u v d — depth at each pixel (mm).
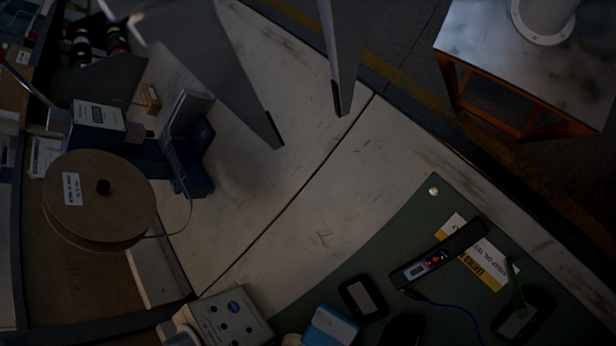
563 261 165
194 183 562
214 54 99
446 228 285
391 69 1271
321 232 410
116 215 362
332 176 426
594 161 549
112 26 1253
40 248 472
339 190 411
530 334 145
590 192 531
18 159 626
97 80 952
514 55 341
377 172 378
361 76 1376
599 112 222
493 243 236
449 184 303
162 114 857
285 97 532
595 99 230
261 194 513
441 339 226
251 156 555
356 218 379
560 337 122
